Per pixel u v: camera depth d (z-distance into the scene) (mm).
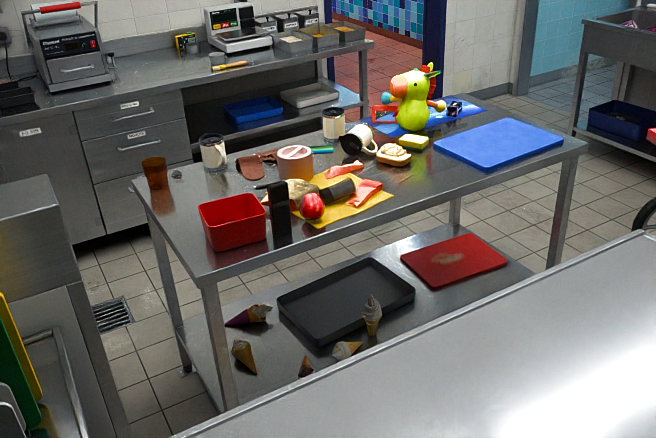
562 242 2446
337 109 2358
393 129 2425
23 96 2903
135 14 3540
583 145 2214
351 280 2663
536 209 3597
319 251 3330
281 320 2460
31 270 1393
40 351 1404
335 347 2232
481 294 2538
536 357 556
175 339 2513
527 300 627
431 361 559
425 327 599
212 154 2147
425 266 2704
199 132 3492
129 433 1736
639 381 525
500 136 2279
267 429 501
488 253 2766
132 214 3319
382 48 6754
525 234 3371
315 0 4058
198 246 1756
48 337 1445
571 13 5289
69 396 1265
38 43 2925
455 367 551
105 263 3336
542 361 552
